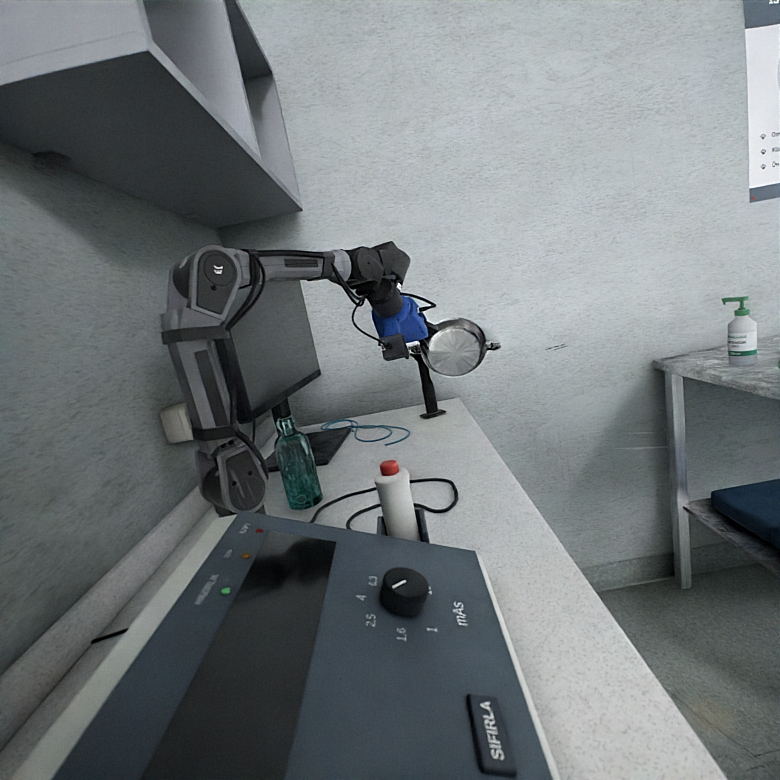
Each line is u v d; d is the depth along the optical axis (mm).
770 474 1447
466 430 1021
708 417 1399
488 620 380
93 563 569
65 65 432
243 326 856
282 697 269
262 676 281
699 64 1180
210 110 584
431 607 382
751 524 1188
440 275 1287
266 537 432
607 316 1323
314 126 1194
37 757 220
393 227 1256
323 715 265
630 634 1321
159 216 919
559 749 305
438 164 1222
